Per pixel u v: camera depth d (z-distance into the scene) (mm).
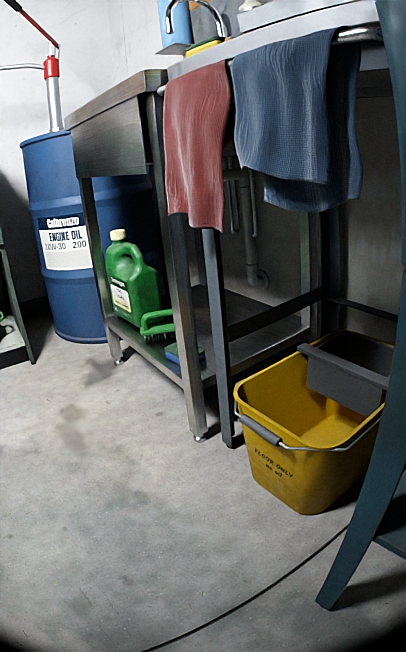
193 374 890
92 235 1247
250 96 439
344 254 1017
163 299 1444
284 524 657
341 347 900
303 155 409
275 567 550
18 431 1036
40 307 1969
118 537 664
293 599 463
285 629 396
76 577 547
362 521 326
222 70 466
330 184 419
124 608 477
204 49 600
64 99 1802
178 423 1051
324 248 994
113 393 1227
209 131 526
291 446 615
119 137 829
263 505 722
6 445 968
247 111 456
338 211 945
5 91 1617
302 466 605
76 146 1105
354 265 996
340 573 371
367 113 817
